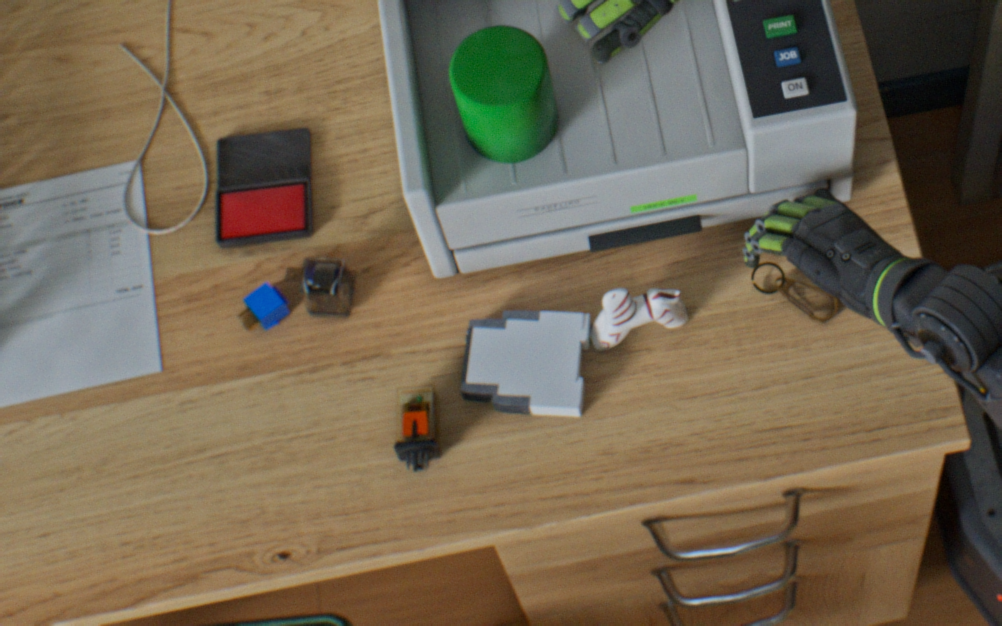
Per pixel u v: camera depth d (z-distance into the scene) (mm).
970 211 2659
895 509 1963
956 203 2665
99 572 1704
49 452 1756
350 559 1706
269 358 1796
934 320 1565
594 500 1728
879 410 1763
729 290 1820
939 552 2439
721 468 1740
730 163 1740
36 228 1860
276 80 1934
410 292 1824
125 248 1849
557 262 1836
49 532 1722
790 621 2271
